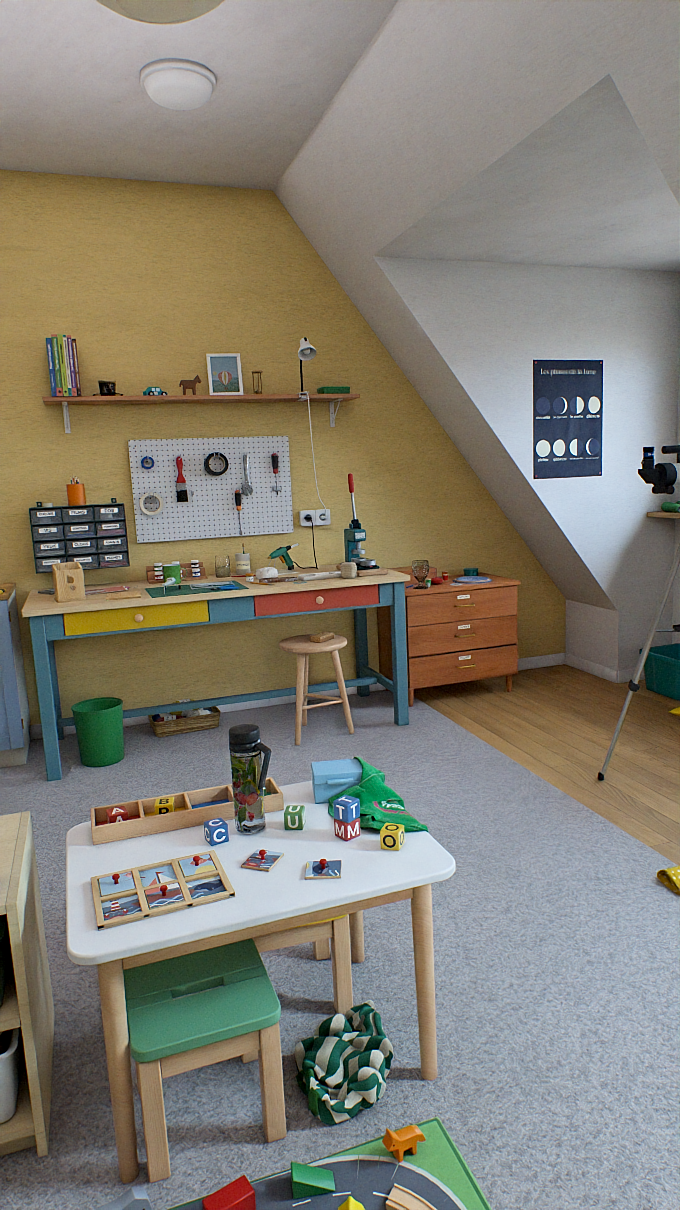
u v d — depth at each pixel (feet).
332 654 11.921
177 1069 4.516
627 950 6.512
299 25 7.988
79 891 4.792
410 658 13.151
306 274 12.966
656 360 13.574
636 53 6.131
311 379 13.251
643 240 11.439
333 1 7.605
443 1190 4.403
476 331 12.370
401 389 13.814
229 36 8.134
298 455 13.367
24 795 10.300
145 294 12.182
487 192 9.138
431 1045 5.175
